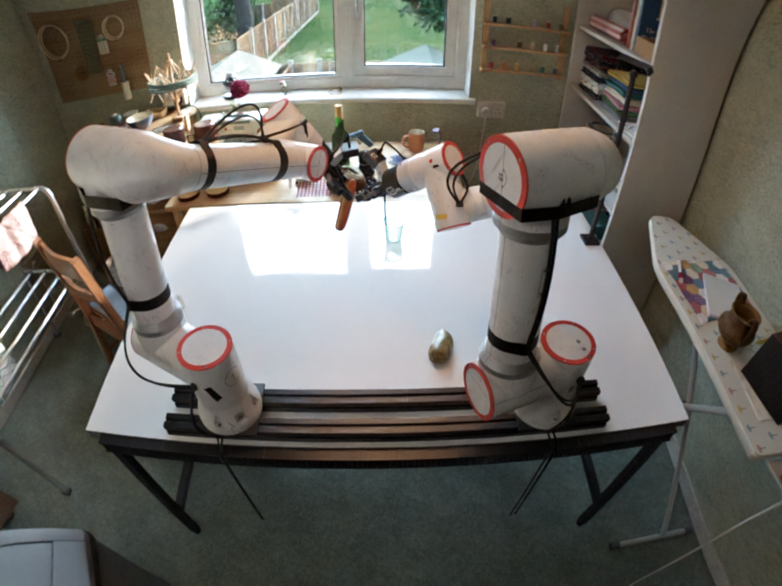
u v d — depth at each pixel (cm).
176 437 96.4
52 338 220.3
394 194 107.1
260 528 154.8
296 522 157.7
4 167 178.2
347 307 129.4
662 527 144.0
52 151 214.3
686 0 112.8
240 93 191.3
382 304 130.4
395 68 228.6
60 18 178.8
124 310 176.2
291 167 87.4
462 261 145.2
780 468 81.0
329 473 174.0
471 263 144.5
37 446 169.5
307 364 114.0
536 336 74.7
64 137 223.9
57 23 180.3
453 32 214.6
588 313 128.1
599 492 143.8
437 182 96.3
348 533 155.3
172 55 201.5
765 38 114.1
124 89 204.0
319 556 147.9
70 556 81.6
